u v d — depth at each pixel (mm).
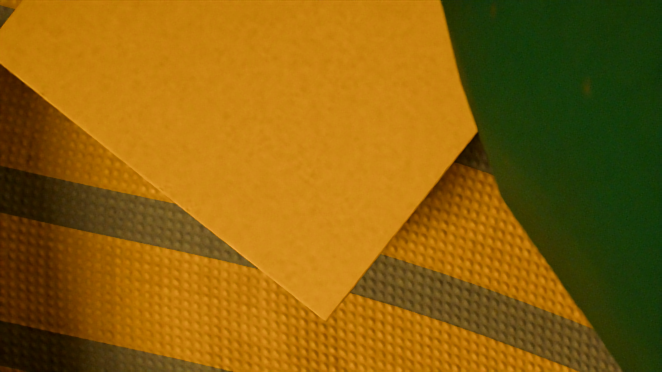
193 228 244
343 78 212
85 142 242
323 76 212
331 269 214
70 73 210
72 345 245
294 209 213
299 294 214
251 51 211
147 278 244
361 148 213
